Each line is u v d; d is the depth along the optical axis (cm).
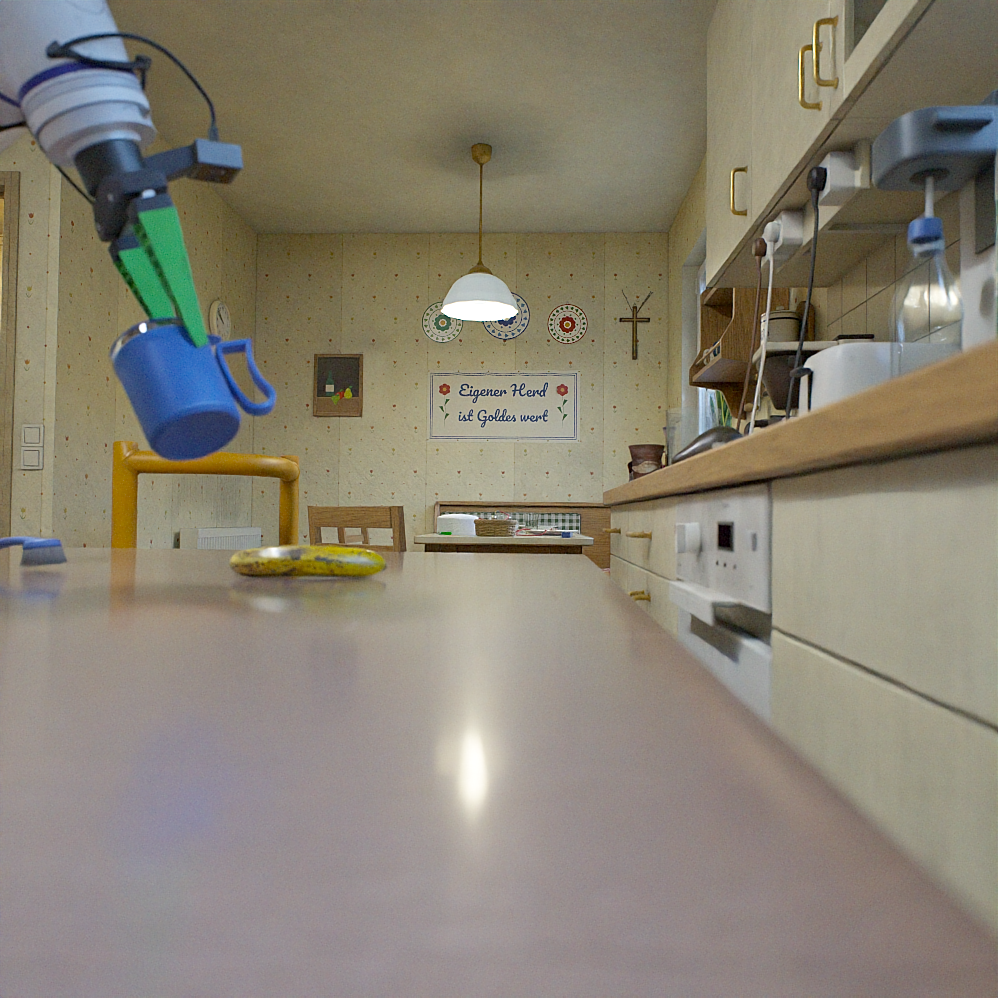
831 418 49.6
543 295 479.6
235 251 453.4
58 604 60.3
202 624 50.2
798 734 61.1
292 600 65.0
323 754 23.0
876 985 11.9
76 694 30.3
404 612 57.7
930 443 38.2
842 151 132.4
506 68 305.9
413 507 479.4
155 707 28.4
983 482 36.3
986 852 35.7
